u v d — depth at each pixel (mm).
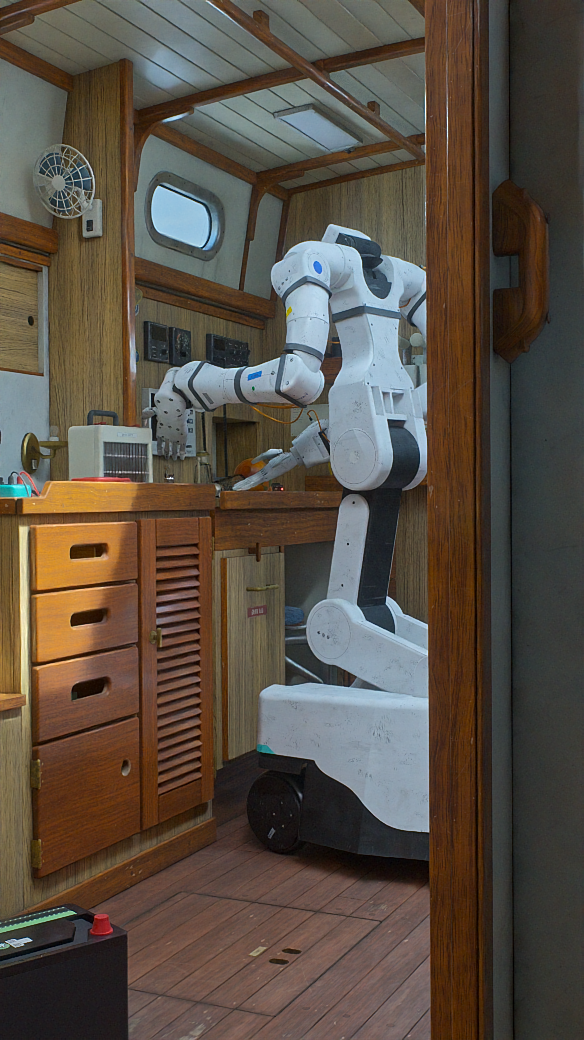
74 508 2395
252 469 3600
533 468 1179
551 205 1167
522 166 1178
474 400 1082
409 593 4053
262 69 3148
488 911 1099
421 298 3056
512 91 1181
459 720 1091
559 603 1171
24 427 3024
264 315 4179
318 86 3296
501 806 1159
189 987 2062
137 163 3367
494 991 1137
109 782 2509
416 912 2424
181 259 3685
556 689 1174
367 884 2601
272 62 3107
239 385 2736
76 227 3076
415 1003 1988
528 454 1181
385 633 2811
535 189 1173
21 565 2274
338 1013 1952
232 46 2988
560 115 1162
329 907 2457
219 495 3233
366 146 3828
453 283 1086
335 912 2427
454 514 1089
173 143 3524
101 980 1799
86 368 3071
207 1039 1862
